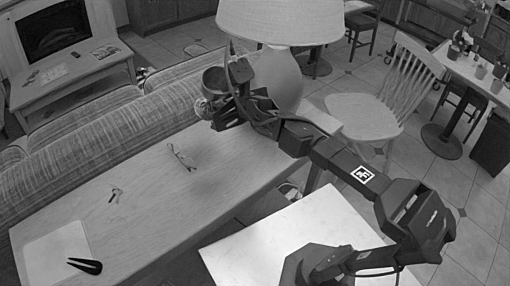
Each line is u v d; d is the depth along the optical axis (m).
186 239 0.612
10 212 0.562
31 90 1.637
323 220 0.791
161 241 0.599
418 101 1.274
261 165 0.781
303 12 0.507
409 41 1.327
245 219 1.302
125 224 0.623
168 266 1.104
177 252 0.672
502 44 3.027
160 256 0.575
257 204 1.366
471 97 1.632
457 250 1.304
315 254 0.630
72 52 2.012
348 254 0.521
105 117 0.789
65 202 0.648
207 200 0.691
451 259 1.266
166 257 0.647
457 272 1.198
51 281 0.478
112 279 0.516
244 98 0.537
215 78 0.649
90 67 1.839
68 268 0.512
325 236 0.752
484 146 1.726
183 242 0.609
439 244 0.313
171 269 1.095
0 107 1.843
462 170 1.782
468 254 1.272
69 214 0.623
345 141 1.983
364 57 3.028
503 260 1.188
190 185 0.722
